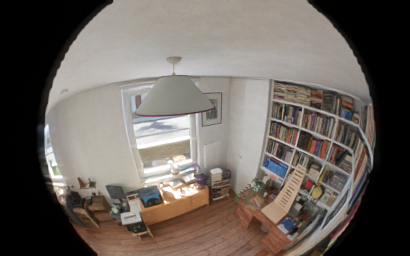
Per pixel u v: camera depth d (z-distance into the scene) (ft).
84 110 4.325
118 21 0.468
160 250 4.854
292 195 4.885
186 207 7.617
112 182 6.281
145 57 1.901
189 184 8.437
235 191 10.142
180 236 6.172
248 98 7.181
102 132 5.321
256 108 6.867
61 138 3.440
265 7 0.472
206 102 2.382
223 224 7.233
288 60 1.819
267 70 3.500
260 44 1.350
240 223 7.212
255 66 3.129
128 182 6.919
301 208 4.841
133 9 0.397
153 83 6.053
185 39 1.311
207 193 8.317
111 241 4.012
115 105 5.370
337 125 3.262
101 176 5.762
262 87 6.187
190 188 8.115
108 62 1.485
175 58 2.203
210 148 9.125
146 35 0.971
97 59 1.096
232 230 6.706
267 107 6.243
